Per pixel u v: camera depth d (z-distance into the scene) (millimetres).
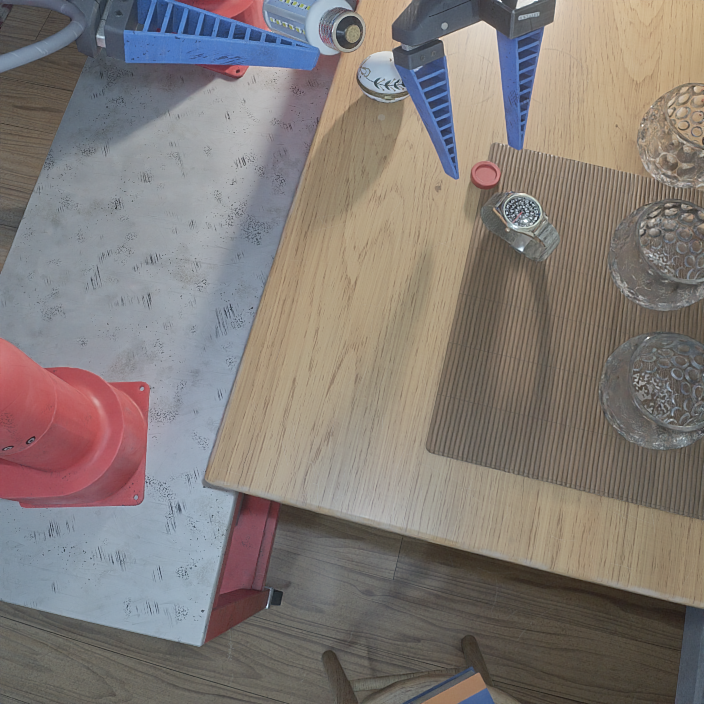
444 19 510
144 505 649
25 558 632
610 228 632
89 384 611
